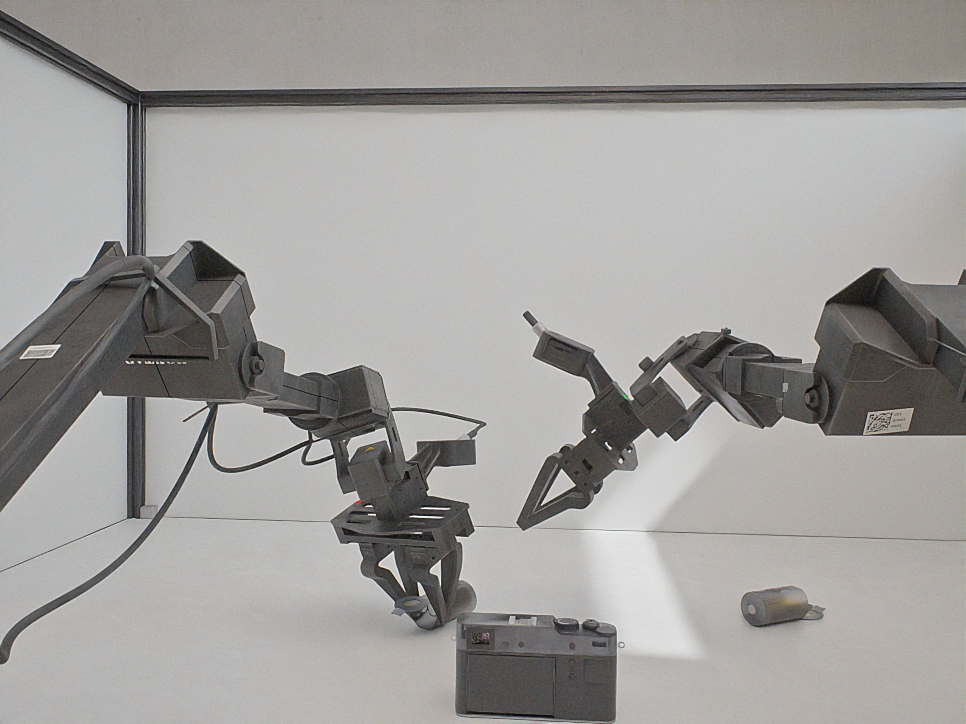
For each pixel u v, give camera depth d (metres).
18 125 1.065
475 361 1.316
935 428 0.482
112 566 0.448
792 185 1.272
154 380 0.509
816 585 1.028
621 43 1.992
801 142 1.269
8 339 1.052
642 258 1.292
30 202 1.092
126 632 0.839
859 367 0.449
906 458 1.270
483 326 1.314
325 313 1.332
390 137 1.317
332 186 1.326
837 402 0.468
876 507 1.275
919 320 0.431
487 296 1.312
